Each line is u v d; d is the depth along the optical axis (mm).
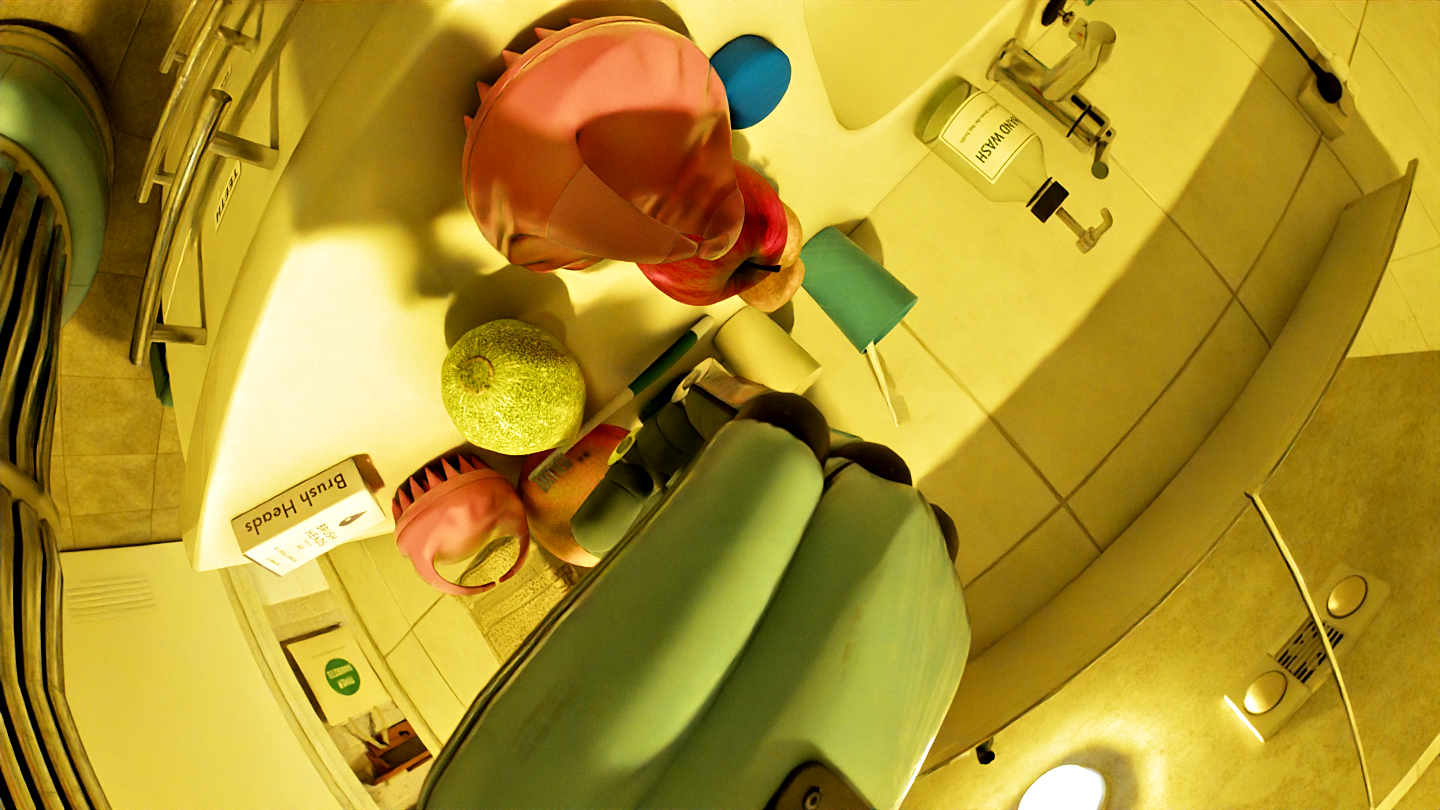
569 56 112
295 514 194
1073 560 416
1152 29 392
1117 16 410
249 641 1103
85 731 387
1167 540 320
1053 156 446
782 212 221
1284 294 333
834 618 63
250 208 174
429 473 280
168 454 898
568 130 112
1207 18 359
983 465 460
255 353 139
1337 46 261
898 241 503
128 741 492
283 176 134
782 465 70
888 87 360
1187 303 386
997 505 451
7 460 150
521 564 302
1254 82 338
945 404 478
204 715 766
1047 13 385
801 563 68
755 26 193
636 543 63
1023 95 398
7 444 158
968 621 92
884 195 494
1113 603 324
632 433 140
